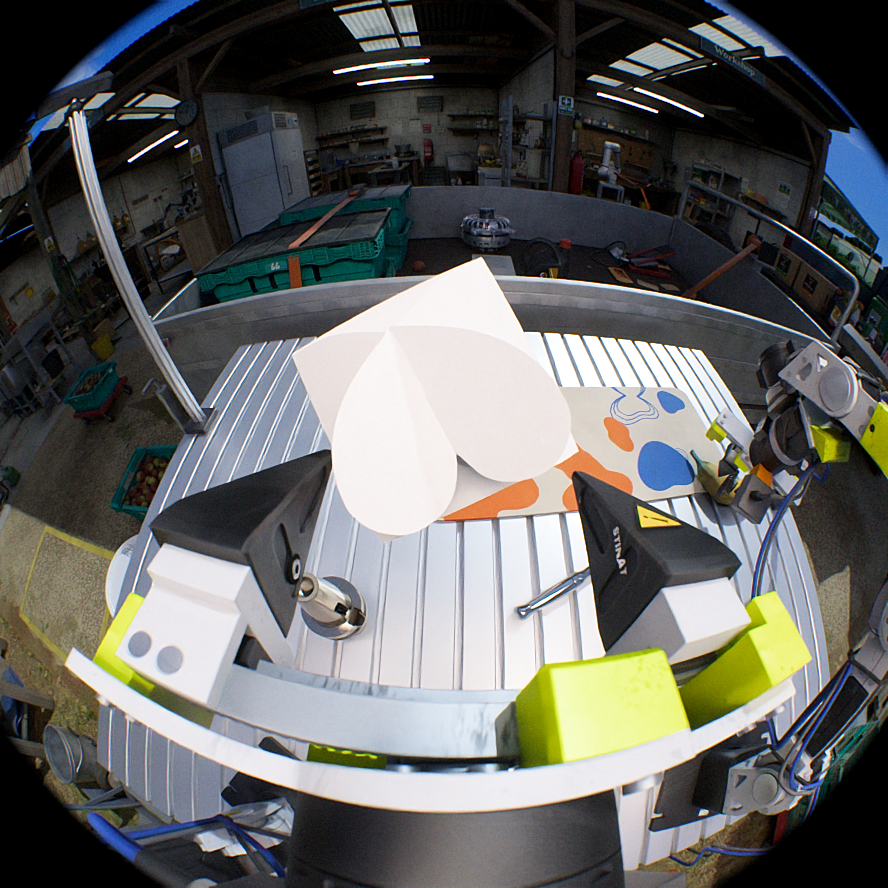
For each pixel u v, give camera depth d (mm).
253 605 54
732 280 1224
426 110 4307
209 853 53
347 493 84
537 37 1637
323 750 50
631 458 474
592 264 1643
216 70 1462
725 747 182
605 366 622
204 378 878
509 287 693
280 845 93
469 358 84
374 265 931
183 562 50
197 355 809
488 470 89
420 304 92
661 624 53
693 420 521
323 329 777
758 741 166
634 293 672
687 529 72
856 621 653
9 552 995
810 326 762
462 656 322
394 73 2950
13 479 1391
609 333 767
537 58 1835
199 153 1973
